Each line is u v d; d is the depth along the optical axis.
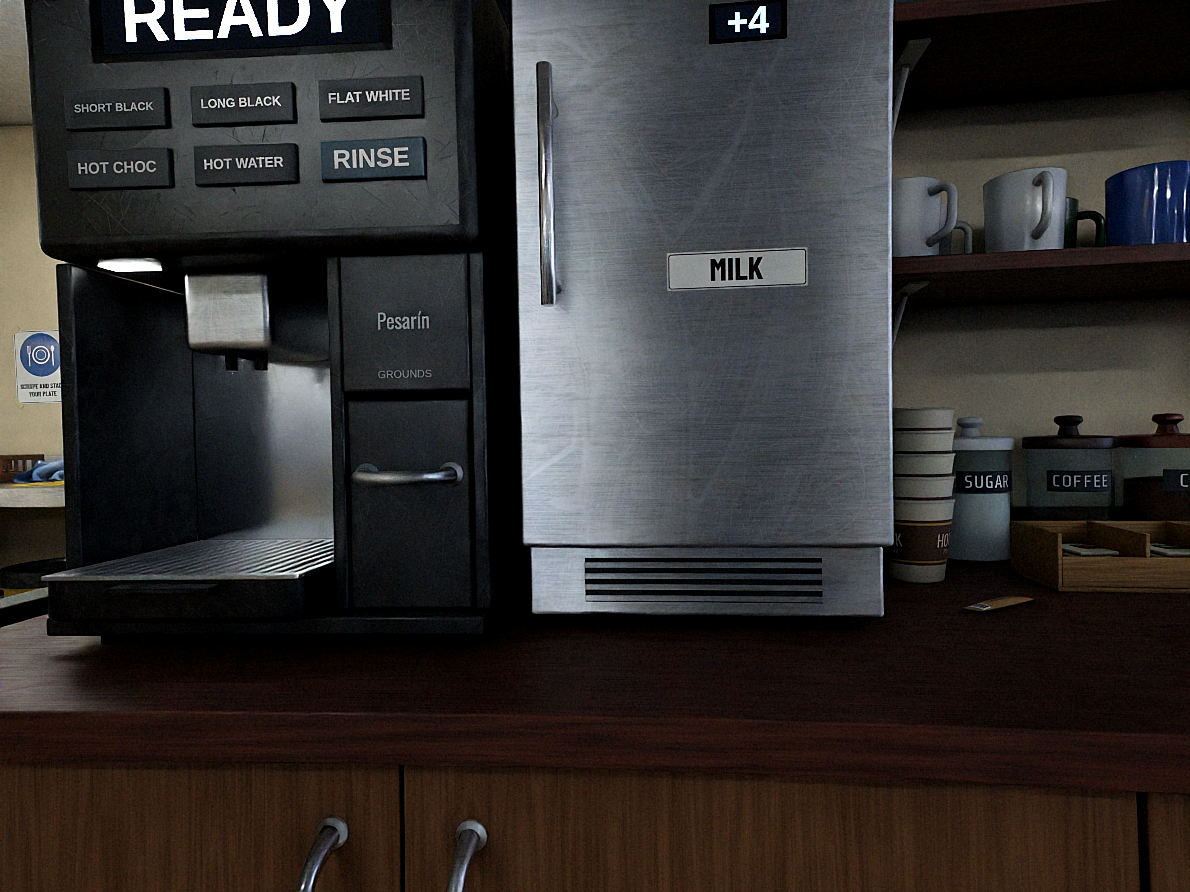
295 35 0.587
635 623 0.672
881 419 0.586
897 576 0.844
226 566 0.622
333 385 0.613
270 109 0.587
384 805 0.496
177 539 0.755
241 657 0.594
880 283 0.584
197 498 0.785
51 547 3.149
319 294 0.745
